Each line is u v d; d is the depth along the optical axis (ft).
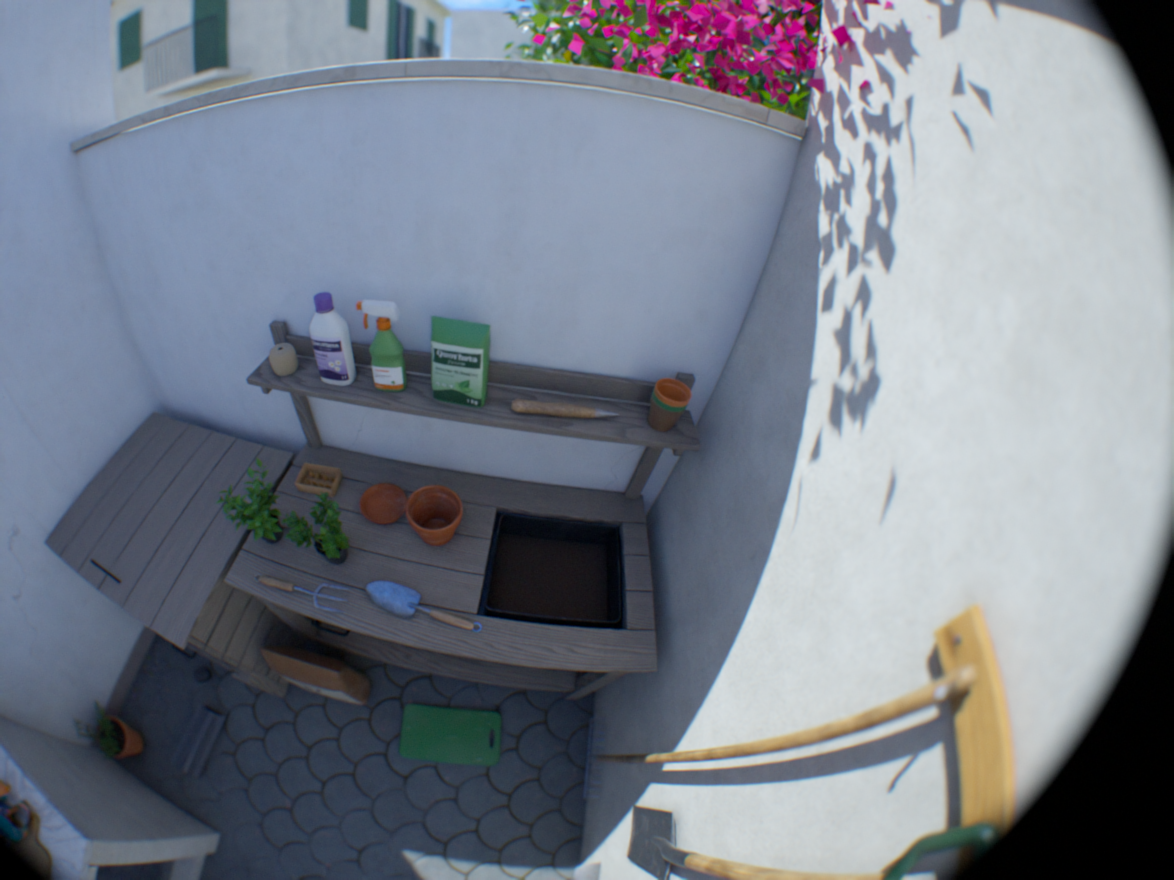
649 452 3.590
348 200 2.677
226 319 3.517
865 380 1.419
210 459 3.953
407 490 3.989
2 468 1.987
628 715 3.049
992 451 0.653
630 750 2.652
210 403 4.397
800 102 3.789
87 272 3.101
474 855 2.308
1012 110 0.413
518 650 2.706
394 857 2.164
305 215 2.780
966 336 0.830
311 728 3.536
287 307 3.321
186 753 2.448
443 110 2.240
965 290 0.831
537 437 3.808
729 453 2.723
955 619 0.556
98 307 3.357
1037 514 0.399
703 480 3.078
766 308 2.446
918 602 0.789
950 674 0.431
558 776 3.308
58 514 2.708
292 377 3.249
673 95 1.928
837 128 1.544
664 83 1.896
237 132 2.401
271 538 2.970
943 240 0.928
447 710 4.007
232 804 2.228
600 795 2.736
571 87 2.059
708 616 2.376
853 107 1.365
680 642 2.647
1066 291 0.360
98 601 3.048
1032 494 0.441
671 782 1.778
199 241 3.016
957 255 0.860
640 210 2.452
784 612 1.592
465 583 3.192
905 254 1.164
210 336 3.694
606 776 2.849
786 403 2.088
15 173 1.773
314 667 3.196
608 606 3.382
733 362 2.883
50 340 2.691
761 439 2.312
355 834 2.362
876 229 1.348
